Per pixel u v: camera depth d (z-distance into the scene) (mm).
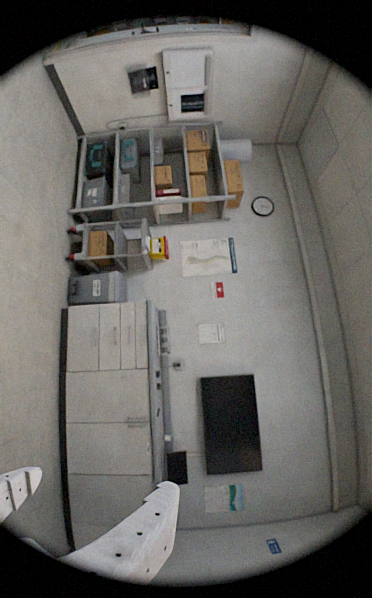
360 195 2186
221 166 2726
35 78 1925
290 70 2261
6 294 1646
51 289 2268
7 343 1619
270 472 2401
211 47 2054
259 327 2752
